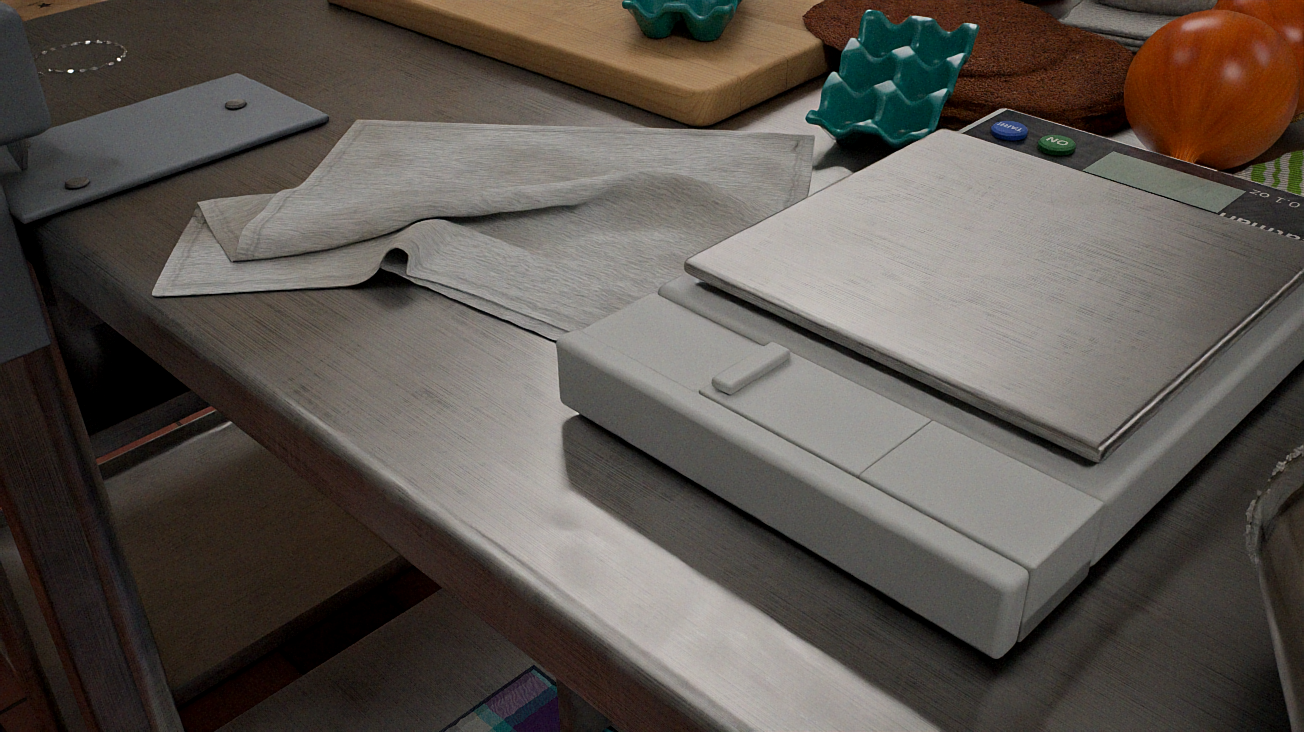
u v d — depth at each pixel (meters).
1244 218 0.529
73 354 1.195
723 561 0.411
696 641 0.381
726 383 0.428
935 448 0.403
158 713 1.125
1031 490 0.384
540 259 0.569
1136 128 0.637
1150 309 0.449
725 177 0.648
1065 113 0.677
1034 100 0.683
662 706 0.371
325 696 1.276
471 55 0.808
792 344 0.455
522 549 0.417
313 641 1.642
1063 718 0.355
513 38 0.776
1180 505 0.430
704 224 0.603
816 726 0.354
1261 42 0.596
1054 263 0.478
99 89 0.770
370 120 0.719
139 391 1.226
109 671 0.802
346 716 1.254
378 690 1.281
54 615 0.758
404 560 1.505
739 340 0.463
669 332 0.469
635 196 0.615
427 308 0.547
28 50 0.608
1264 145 0.614
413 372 0.506
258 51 0.821
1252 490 0.436
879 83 0.698
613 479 0.447
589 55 0.740
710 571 0.407
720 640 0.382
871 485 0.390
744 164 0.661
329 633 1.653
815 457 0.400
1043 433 0.396
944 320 0.446
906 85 0.686
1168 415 0.415
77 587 0.761
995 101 0.685
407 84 0.767
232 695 1.568
